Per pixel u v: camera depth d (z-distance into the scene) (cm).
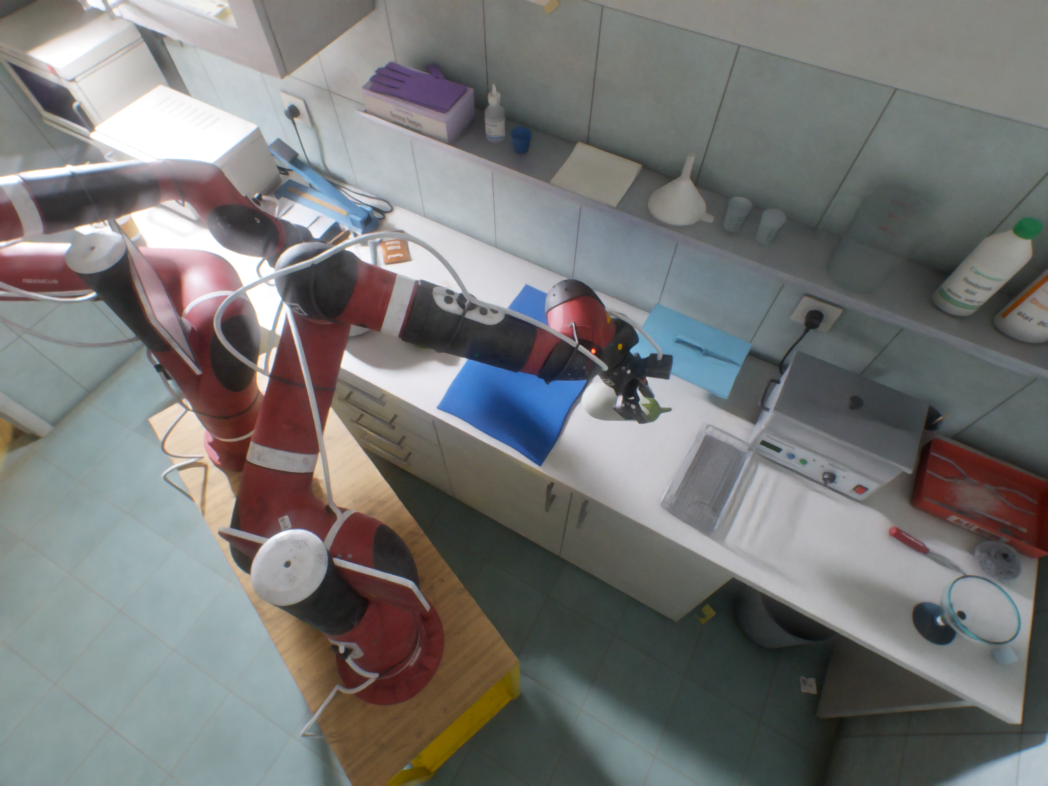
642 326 147.6
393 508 132.4
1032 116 87.3
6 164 189.5
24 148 191.9
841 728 184.5
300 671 115.5
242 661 196.4
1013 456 136.7
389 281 81.8
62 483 228.5
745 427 142.8
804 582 124.2
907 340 126.9
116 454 234.7
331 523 91.8
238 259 170.4
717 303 146.2
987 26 82.2
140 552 214.9
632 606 205.3
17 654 197.8
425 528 219.3
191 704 190.1
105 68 169.7
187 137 166.4
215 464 137.8
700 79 106.7
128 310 96.9
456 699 113.0
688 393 147.7
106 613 204.2
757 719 188.1
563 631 201.1
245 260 170.3
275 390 94.3
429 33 128.5
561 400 146.2
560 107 125.9
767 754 183.4
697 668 195.4
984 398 128.5
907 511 132.2
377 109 131.7
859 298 108.1
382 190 180.5
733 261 113.2
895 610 121.4
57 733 186.3
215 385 115.7
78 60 163.2
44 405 234.0
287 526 91.2
